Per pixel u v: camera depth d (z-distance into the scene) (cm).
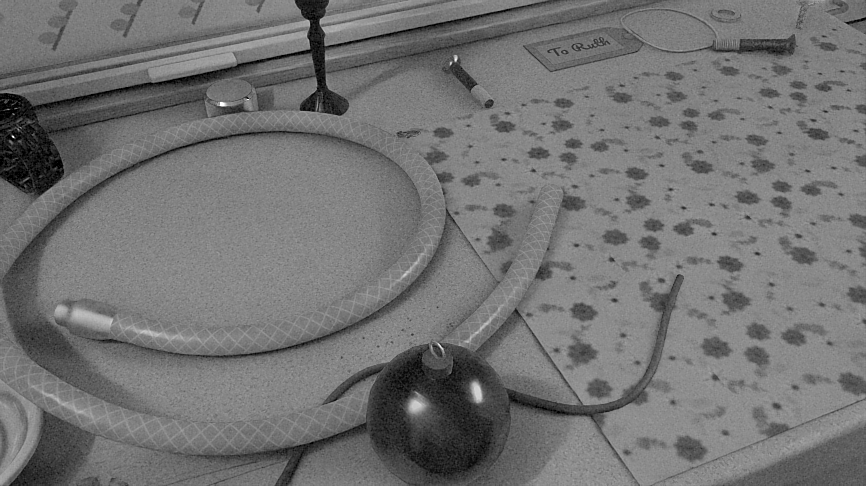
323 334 41.8
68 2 60.9
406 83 61.5
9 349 37.0
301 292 44.9
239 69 61.0
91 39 62.3
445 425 31.9
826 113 57.2
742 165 52.8
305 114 55.8
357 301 42.3
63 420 35.6
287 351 41.8
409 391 32.5
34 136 49.6
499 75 62.1
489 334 41.0
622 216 49.2
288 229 49.0
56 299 44.9
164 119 58.3
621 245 47.2
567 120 57.1
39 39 61.0
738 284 44.7
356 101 59.7
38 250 47.9
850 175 51.8
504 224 48.8
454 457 32.2
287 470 36.0
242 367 41.0
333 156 54.5
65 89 57.0
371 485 35.9
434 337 42.3
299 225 49.2
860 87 59.7
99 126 57.8
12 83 57.1
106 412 35.2
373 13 64.4
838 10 108.8
